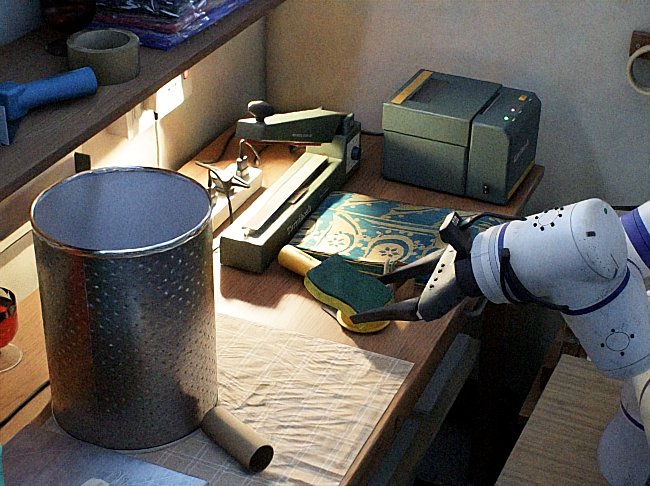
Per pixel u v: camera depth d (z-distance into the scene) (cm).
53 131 154.2
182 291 152.7
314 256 203.3
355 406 171.0
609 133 243.6
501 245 148.3
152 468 141.8
